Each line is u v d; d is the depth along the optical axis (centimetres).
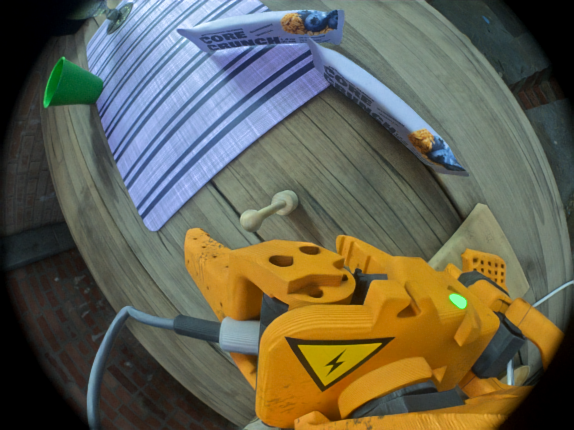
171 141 24.0
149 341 31.2
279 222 23.3
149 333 30.7
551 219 16.3
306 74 20.3
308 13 14.5
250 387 28.1
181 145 23.9
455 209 20.4
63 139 30.0
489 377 7.1
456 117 18.2
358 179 21.3
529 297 18.2
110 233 28.9
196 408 105.2
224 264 7.1
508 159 17.4
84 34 26.1
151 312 29.4
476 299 5.0
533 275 17.9
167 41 22.4
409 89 18.9
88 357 74.2
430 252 20.8
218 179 23.8
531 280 18.0
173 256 26.5
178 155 24.1
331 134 21.1
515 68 80.7
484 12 75.9
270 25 15.7
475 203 19.1
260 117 21.8
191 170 24.0
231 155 22.9
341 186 21.7
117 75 24.7
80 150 28.8
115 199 27.6
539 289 17.6
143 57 23.4
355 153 21.0
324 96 20.6
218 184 23.9
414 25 17.2
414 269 5.2
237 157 23.1
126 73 24.3
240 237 24.3
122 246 28.6
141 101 24.2
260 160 22.7
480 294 10.2
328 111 20.8
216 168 23.4
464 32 86.7
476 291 10.8
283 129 21.8
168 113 23.7
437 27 16.5
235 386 28.7
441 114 18.6
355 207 21.7
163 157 24.5
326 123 21.0
